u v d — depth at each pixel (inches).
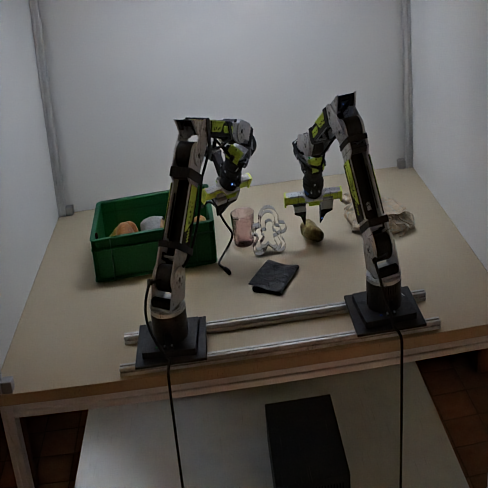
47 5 101.79
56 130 107.42
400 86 109.27
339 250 91.14
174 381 72.80
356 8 105.27
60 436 128.68
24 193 91.54
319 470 92.33
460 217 90.92
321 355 73.12
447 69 90.45
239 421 111.33
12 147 87.46
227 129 80.07
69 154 108.68
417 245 90.00
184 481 101.22
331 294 82.26
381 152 112.21
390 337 73.67
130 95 106.74
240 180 85.84
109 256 89.70
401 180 108.17
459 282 81.27
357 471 99.19
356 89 108.95
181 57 105.63
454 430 118.93
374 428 106.38
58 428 130.71
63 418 133.15
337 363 74.00
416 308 75.49
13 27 91.22
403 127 111.25
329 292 82.68
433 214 97.07
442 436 102.93
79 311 85.00
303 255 91.05
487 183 80.09
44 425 131.79
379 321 73.24
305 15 105.09
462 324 74.06
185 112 108.14
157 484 101.18
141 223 93.97
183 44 105.08
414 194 103.32
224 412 113.58
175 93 107.17
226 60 106.26
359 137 75.42
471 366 133.17
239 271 89.28
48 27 102.75
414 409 108.88
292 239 95.19
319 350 73.18
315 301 81.35
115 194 111.12
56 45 103.63
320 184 88.33
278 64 106.99
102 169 109.78
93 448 109.05
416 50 103.75
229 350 73.29
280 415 102.67
